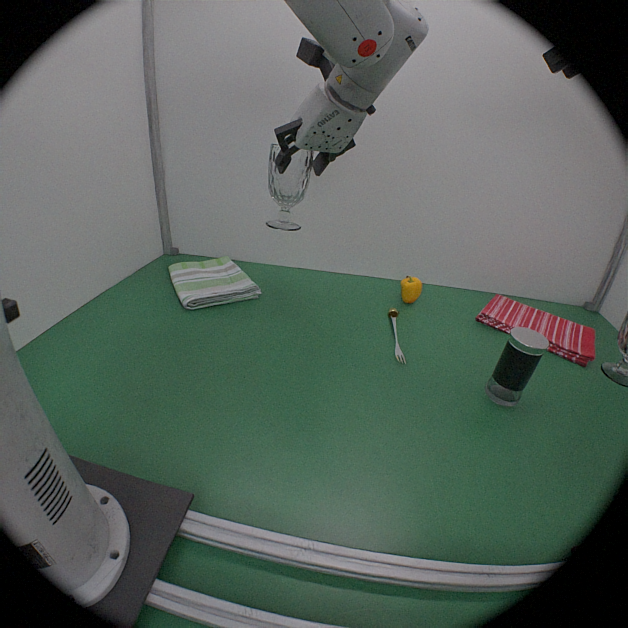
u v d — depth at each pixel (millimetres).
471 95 607
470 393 475
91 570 210
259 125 720
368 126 679
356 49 301
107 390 441
